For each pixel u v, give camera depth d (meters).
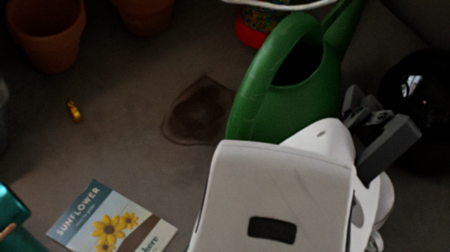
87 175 1.177
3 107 1.118
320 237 0.466
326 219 0.465
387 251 1.119
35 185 1.170
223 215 0.471
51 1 1.253
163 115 1.225
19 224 1.019
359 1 1.191
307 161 0.467
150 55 1.277
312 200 0.464
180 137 1.207
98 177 1.176
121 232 1.131
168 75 1.259
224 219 0.471
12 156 1.193
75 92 1.245
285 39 1.045
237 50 1.281
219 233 0.472
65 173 1.179
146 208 1.152
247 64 1.268
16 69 1.266
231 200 0.469
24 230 1.050
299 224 0.466
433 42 1.311
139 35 1.290
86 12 1.319
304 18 1.069
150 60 1.273
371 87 1.247
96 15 1.315
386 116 0.595
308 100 1.103
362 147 1.197
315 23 1.082
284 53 1.042
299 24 1.059
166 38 1.293
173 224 1.140
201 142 1.202
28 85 1.252
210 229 0.473
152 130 1.213
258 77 1.037
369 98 0.642
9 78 1.258
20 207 1.008
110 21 1.310
